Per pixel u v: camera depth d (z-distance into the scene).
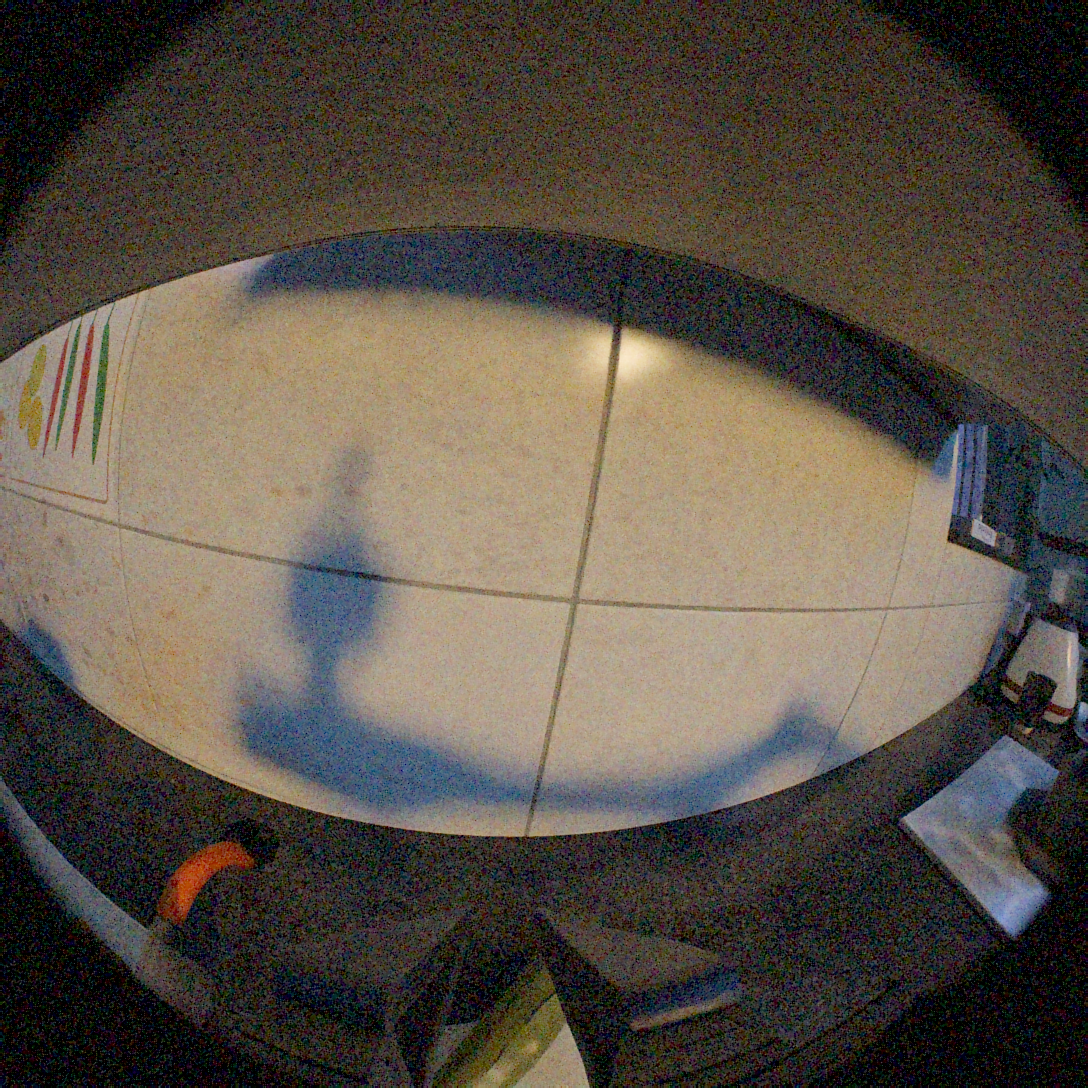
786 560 0.198
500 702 0.182
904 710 0.287
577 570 0.178
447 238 0.138
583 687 0.188
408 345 0.146
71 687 0.118
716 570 0.189
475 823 0.197
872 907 0.092
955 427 0.224
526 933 0.126
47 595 0.105
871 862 0.136
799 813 0.219
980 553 0.277
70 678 0.118
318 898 0.112
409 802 0.186
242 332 0.127
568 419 0.163
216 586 0.146
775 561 0.196
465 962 0.099
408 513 0.159
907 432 0.206
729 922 0.125
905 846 0.134
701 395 0.171
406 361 0.147
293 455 0.145
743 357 0.171
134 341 0.108
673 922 0.133
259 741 0.163
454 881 0.158
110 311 0.094
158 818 0.095
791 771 0.248
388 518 0.158
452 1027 0.052
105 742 0.111
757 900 0.139
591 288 0.154
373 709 0.172
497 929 0.127
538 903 0.151
